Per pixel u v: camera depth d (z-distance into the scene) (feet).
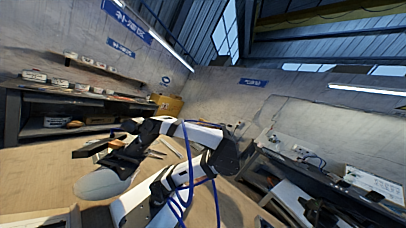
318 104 4.326
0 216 0.441
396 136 3.274
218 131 0.741
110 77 4.577
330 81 4.200
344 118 3.900
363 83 3.736
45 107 3.583
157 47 5.477
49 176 0.863
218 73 7.270
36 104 3.397
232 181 3.923
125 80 5.128
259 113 5.547
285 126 4.869
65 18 2.969
